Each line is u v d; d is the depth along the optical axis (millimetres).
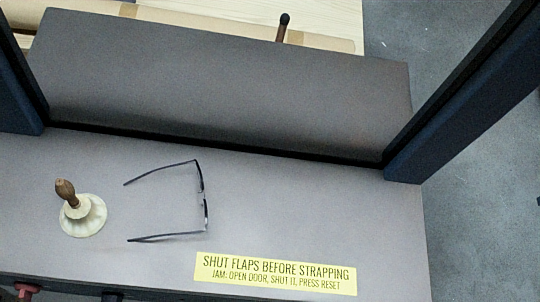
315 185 884
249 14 1421
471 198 1867
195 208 823
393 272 832
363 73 1029
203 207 826
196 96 928
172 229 799
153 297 840
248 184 861
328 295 793
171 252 781
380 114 986
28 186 790
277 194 862
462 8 2378
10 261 730
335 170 906
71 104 874
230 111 926
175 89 927
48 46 923
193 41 989
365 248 843
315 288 794
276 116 939
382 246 851
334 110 971
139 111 891
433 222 1788
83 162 826
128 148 853
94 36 952
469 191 1880
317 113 960
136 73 929
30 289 791
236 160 879
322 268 812
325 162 924
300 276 799
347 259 828
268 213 842
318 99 976
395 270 834
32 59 903
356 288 807
